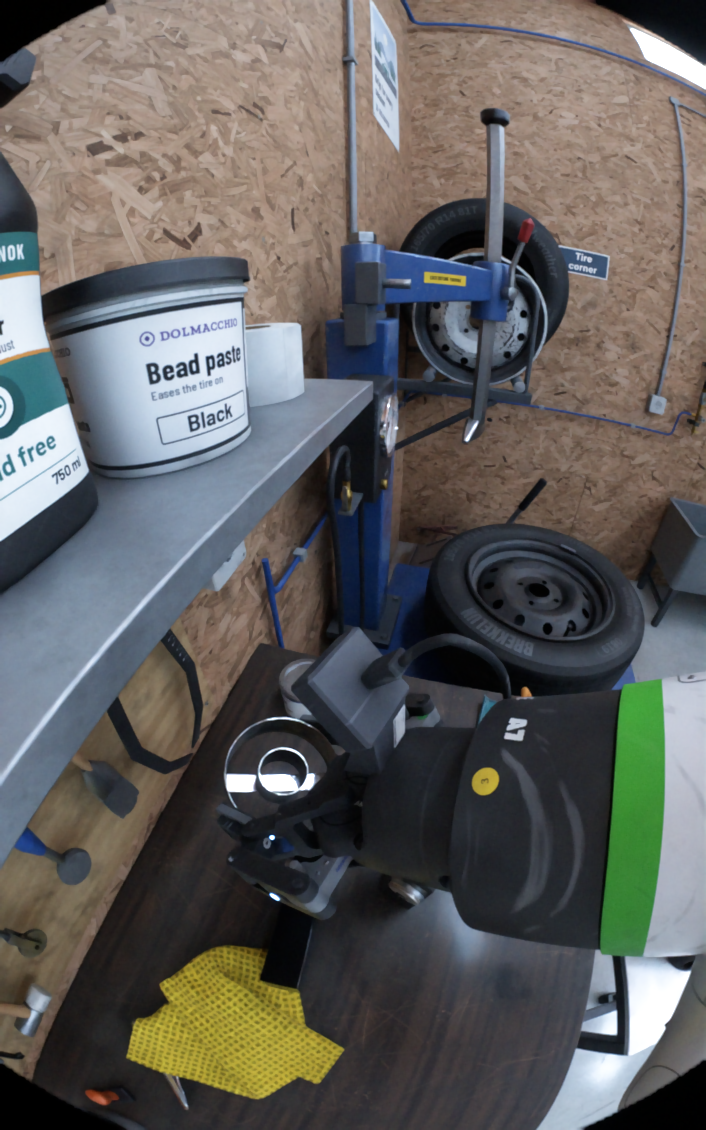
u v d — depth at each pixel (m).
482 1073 0.186
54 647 0.108
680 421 1.577
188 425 0.200
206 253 0.380
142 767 0.411
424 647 0.130
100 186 0.213
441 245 1.019
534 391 1.772
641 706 0.100
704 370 1.382
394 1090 0.179
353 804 0.173
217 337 0.187
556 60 0.667
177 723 0.480
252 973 0.302
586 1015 0.484
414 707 0.226
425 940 0.344
